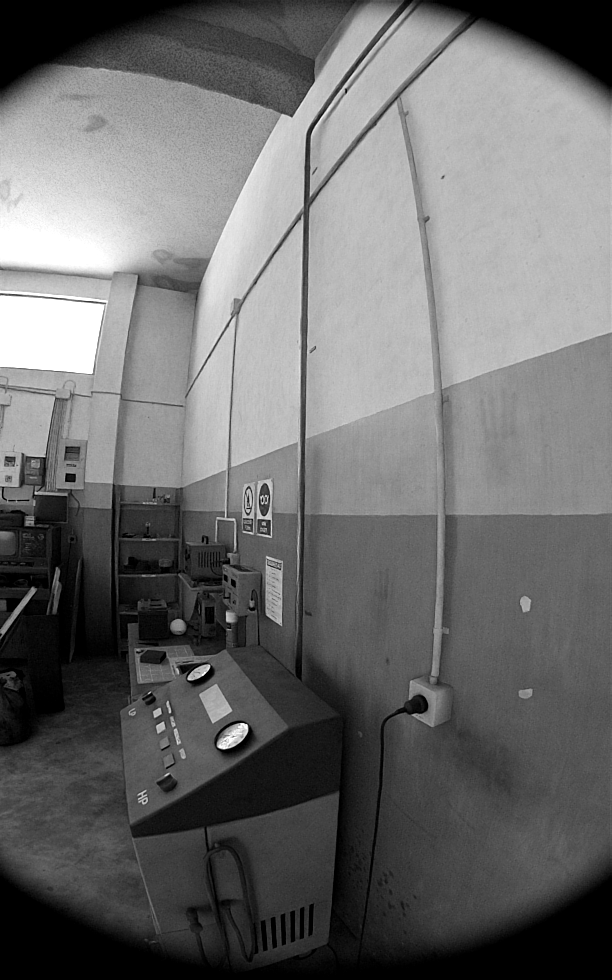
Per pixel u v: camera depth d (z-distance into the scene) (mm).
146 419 4131
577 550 493
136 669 1529
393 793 790
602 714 410
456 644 691
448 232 737
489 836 521
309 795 725
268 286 1849
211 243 3476
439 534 732
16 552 2970
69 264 3522
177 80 1411
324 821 737
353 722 981
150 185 2581
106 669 3176
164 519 4163
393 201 915
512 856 462
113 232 3126
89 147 2036
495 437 645
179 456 4286
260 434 1805
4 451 3304
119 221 2981
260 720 776
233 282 2599
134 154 2209
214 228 3244
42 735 1914
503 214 598
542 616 534
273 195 1923
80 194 2525
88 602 3521
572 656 475
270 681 955
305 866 701
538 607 543
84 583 3521
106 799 1474
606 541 452
